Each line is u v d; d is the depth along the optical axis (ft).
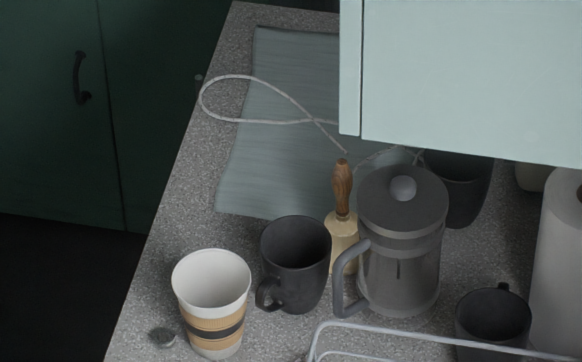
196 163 7.143
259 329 6.521
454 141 4.613
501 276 6.685
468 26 4.306
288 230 6.518
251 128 7.280
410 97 4.529
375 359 6.411
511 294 6.202
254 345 6.467
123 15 9.275
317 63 7.559
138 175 10.209
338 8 10.925
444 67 4.425
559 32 4.257
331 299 6.618
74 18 9.371
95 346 10.249
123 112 9.836
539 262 6.145
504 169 7.090
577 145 4.526
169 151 9.994
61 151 10.200
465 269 6.713
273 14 7.798
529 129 4.521
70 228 10.918
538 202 6.956
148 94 9.682
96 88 9.738
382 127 4.633
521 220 6.889
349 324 6.009
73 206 10.551
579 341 6.267
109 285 10.580
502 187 7.018
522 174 6.856
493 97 4.465
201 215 6.937
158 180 10.203
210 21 9.169
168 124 9.828
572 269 5.996
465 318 6.248
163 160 10.063
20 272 10.666
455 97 4.494
